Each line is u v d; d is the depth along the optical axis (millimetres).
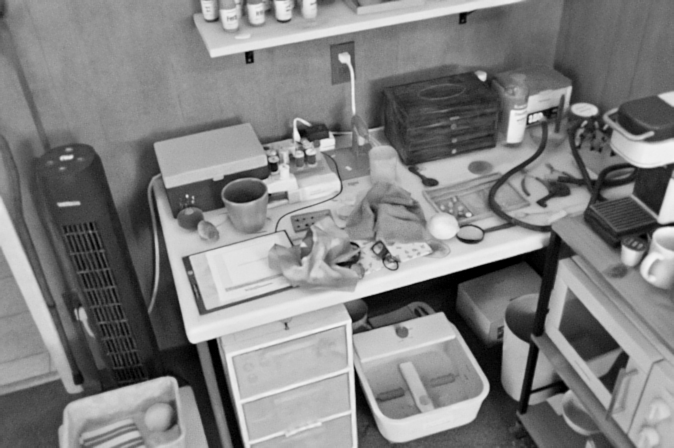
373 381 2182
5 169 1736
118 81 1699
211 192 1699
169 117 1798
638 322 1443
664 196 1431
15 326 2485
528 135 1941
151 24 1644
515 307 2107
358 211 1686
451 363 2221
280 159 1852
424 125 1772
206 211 1726
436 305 2475
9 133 1686
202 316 1447
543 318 1720
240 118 1868
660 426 1389
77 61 1638
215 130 1789
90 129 1747
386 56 1903
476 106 1785
